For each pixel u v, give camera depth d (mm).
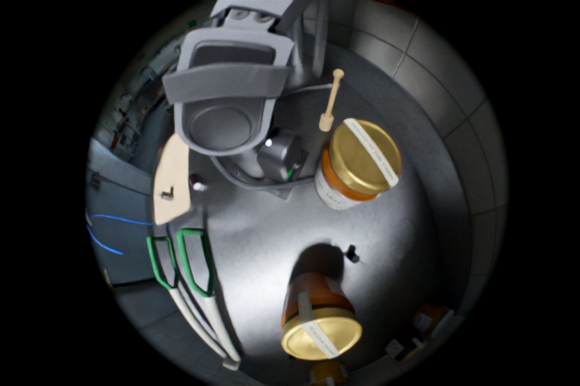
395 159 91
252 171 154
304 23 195
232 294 144
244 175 184
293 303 90
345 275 153
